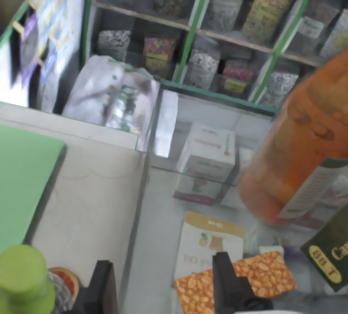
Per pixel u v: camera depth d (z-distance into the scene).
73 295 0.517
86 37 1.653
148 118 1.433
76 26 1.531
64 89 1.595
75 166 0.641
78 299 0.170
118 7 1.566
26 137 0.637
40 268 0.270
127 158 0.674
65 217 0.586
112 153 0.673
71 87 1.739
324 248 0.421
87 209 0.602
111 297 0.177
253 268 0.410
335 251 0.409
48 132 0.668
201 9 1.517
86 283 0.537
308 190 0.400
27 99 1.106
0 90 0.877
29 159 0.615
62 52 1.277
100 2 1.559
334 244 0.408
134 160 0.675
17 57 0.937
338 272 0.416
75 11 1.447
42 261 0.274
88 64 1.525
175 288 0.388
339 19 1.559
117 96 1.442
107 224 0.595
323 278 0.437
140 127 1.398
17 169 0.600
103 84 1.476
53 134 0.668
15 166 0.602
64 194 0.607
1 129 0.635
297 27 1.532
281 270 0.415
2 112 0.670
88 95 1.436
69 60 1.556
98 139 0.683
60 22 1.201
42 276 0.268
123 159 0.671
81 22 1.610
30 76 1.082
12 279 0.262
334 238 0.405
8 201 0.566
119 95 1.445
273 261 0.420
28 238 0.554
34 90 1.109
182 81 1.798
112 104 1.409
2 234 0.536
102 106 1.397
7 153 0.612
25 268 0.268
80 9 1.527
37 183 0.594
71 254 0.555
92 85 1.451
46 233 0.564
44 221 0.574
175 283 0.385
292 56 1.651
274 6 1.528
